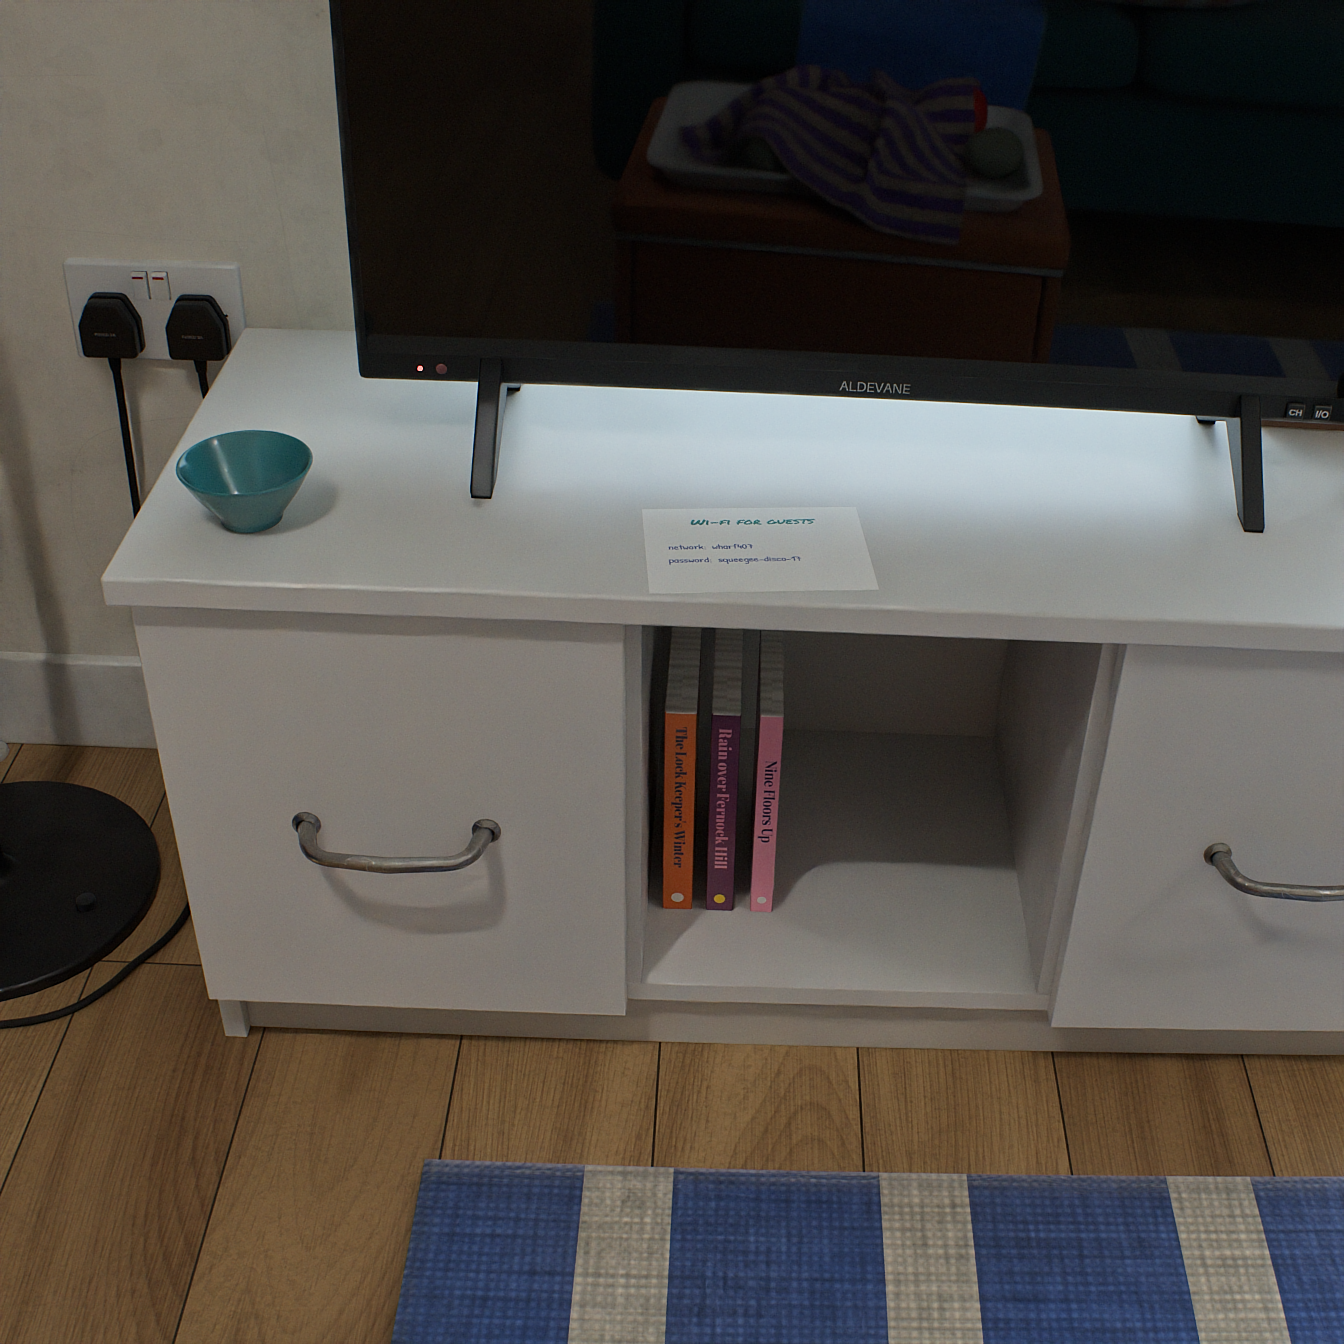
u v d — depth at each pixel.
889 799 1.556
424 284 1.183
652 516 1.194
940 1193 1.294
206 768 1.201
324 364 1.353
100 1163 1.275
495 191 1.146
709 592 1.122
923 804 1.554
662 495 1.218
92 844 1.532
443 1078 1.367
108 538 1.549
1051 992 1.365
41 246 1.387
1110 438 1.330
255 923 1.287
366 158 1.130
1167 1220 1.285
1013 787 1.519
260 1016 1.389
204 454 1.157
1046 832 1.357
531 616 1.119
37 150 1.340
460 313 1.196
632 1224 1.255
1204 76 1.110
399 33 1.083
